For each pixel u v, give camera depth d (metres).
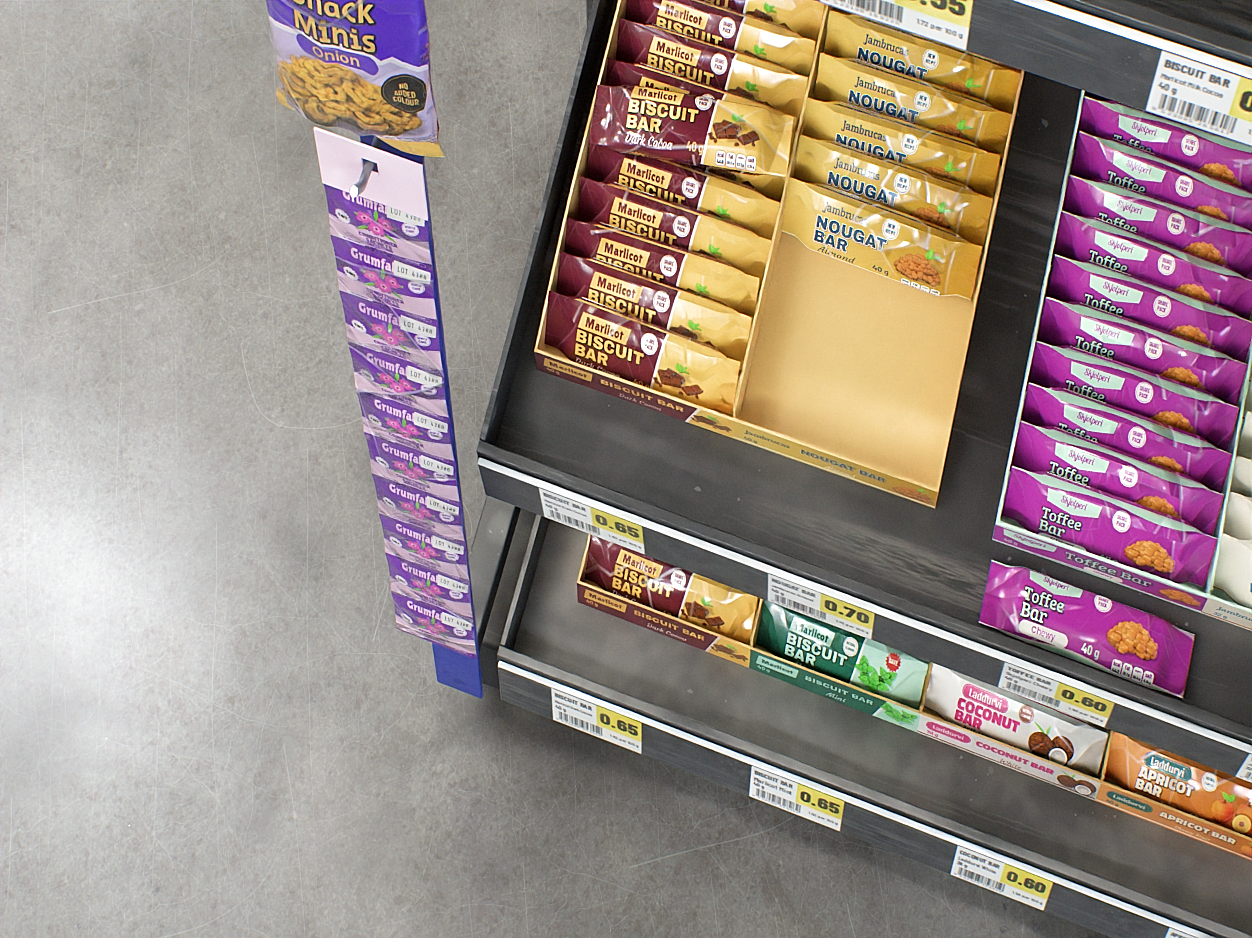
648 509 1.437
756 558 1.428
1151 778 1.631
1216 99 0.999
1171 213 1.465
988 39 1.024
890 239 1.476
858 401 1.482
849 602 1.419
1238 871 1.635
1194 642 1.431
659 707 1.646
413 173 1.185
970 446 1.472
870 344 1.491
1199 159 1.479
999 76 1.500
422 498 1.443
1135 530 1.415
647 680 1.691
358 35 1.085
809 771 1.628
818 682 1.672
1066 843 1.643
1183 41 0.982
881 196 1.489
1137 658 1.413
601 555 1.699
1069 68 1.019
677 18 1.523
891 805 1.618
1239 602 1.424
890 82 1.498
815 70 1.522
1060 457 1.431
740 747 1.634
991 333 1.490
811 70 1.509
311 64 1.114
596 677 1.692
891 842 1.647
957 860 1.630
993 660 1.410
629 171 1.495
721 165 1.475
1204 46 0.979
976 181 1.495
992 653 1.405
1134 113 1.484
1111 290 1.456
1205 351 1.441
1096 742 1.640
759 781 1.650
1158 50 0.985
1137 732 1.422
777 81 1.507
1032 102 1.531
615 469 1.481
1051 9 0.990
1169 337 1.445
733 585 1.468
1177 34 0.980
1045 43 1.010
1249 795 1.616
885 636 1.444
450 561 1.491
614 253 1.481
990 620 1.434
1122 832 1.646
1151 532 1.413
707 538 1.431
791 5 1.520
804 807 1.655
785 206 1.499
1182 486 1.418
